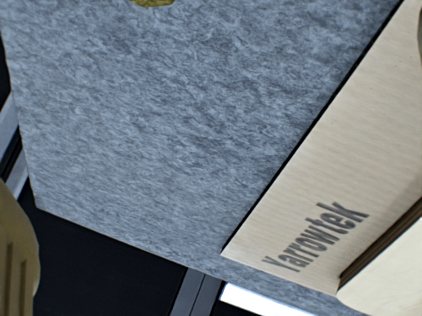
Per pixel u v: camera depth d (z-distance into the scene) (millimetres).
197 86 304
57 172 460
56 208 528
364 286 401
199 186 400
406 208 325
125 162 406
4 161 1408
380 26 230
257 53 268
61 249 1368
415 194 311
